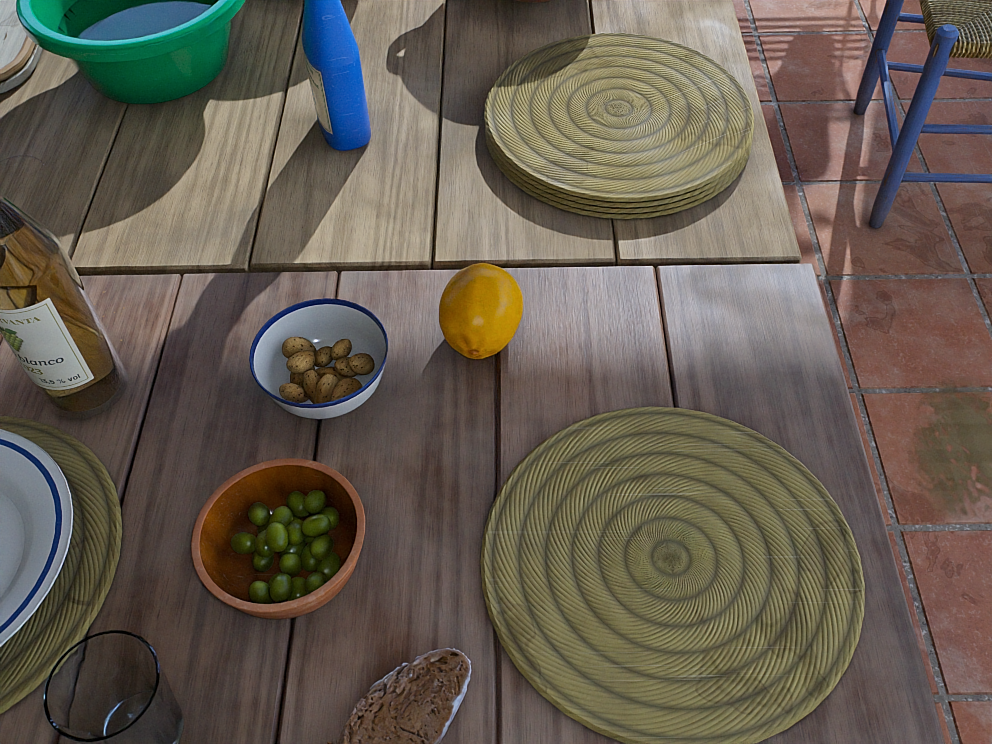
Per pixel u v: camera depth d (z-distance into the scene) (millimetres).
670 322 934
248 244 1011
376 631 750
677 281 967
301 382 879
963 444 1733
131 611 764
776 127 2283
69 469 839
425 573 779
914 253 2024
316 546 751
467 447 852
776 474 821
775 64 2433
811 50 2466
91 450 858
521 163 1044
